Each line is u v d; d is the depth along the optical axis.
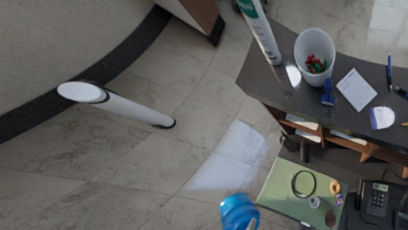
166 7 1.738
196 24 1.694
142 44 1.758
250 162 1.494
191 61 1.781
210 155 1.514
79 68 1.597
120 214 1.392
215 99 1.682
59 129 1.557
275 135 1.580
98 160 1.498
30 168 1.484
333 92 0.387
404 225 0.568
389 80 0.385
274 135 1.580
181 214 1.375
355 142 0.534
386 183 0.632
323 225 0.585
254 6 0.316
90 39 1.608
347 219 0.586
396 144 0.344
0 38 1.451
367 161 0.662
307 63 0.385
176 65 1.758
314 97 0.383
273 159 1.502
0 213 1.416
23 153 1.510
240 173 1.463
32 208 1.419
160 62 1.754
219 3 1.971
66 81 1.577
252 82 0.392
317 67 0.359
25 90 1.514
